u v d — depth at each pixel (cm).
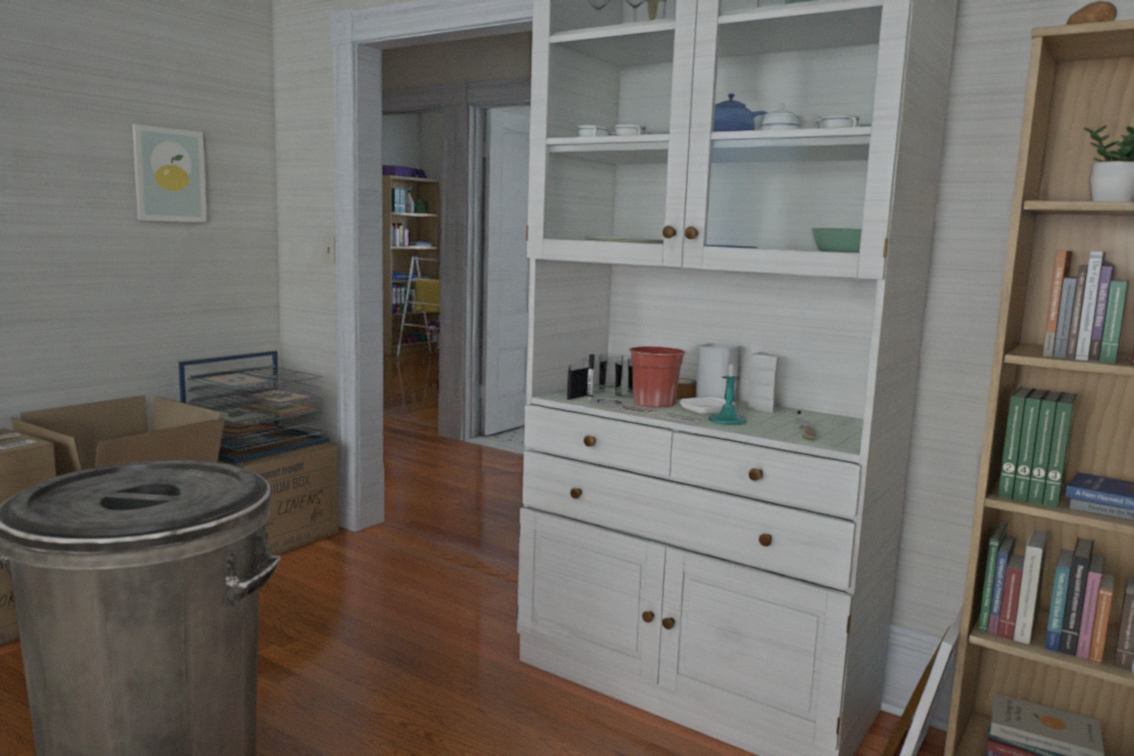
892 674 243.7
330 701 239.5
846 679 206.5
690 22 205.4
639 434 228.2
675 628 229.3
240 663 184.5
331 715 232.8
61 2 295.1
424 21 313.2
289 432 375.9
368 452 370.4
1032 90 179.6
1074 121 200.6
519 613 260.8
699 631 225.5
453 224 515.0
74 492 185.1
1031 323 211.0
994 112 213.1
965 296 222.1
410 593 311.2
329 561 337.7
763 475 209.2
